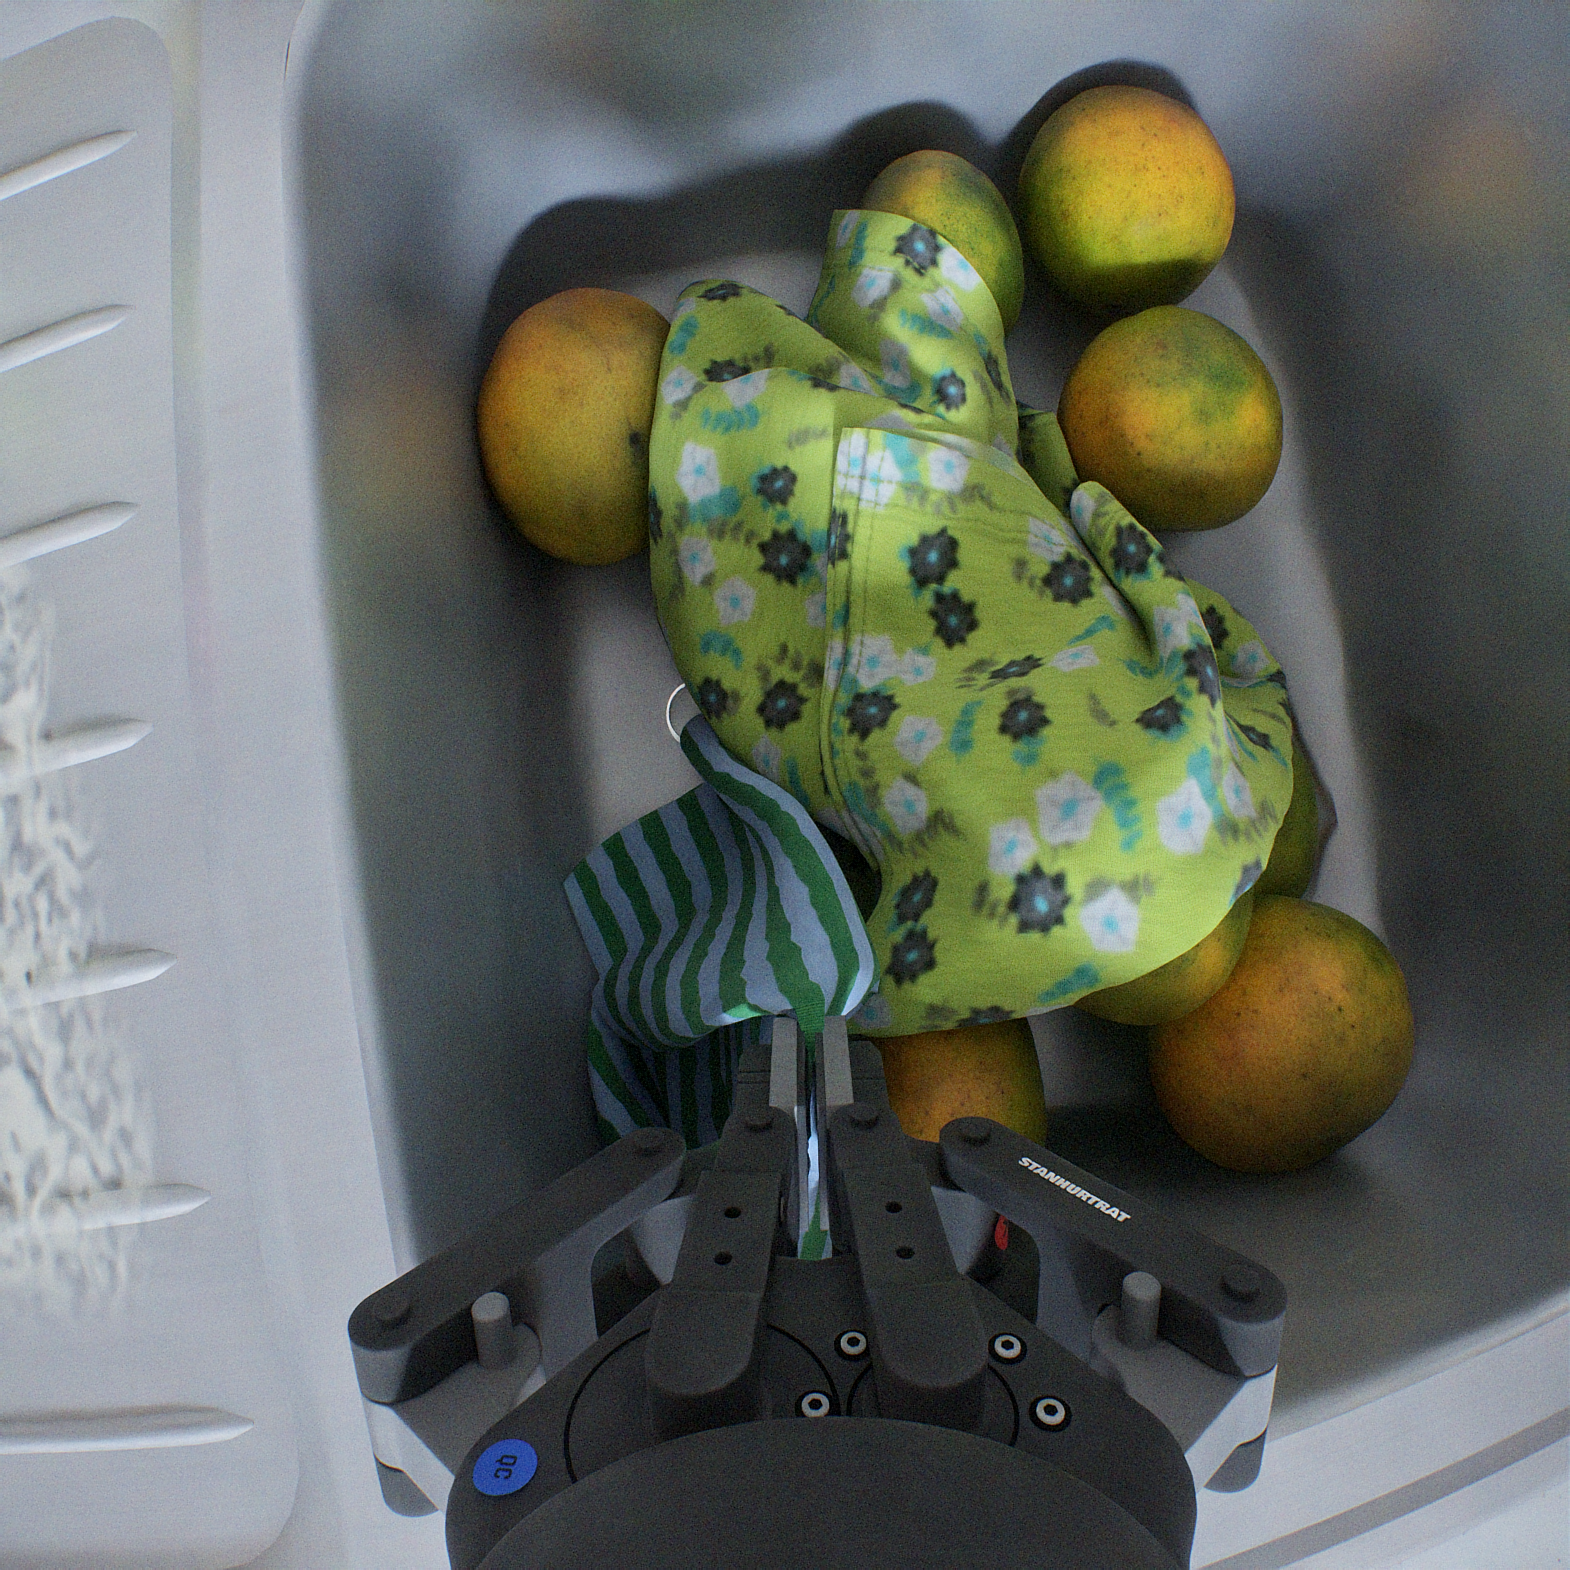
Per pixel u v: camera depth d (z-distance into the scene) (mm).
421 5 218
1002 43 289
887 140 325
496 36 243
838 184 341
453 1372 115
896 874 263
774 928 234
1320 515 351
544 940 295
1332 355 334
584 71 268
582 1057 313
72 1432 167
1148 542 263
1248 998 244
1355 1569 164
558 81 268
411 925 195
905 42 282
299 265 185
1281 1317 107
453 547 262
